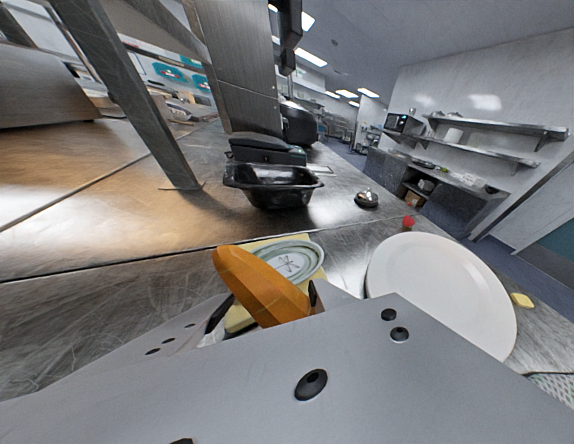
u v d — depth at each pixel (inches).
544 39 49.72
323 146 50.61
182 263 7.67
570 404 6.56
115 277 6.49
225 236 9.74
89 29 7.24
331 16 71.91
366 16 65.24
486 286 10.80
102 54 7.76
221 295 3.40
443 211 63.96
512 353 8.11
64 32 36.22
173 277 7.04
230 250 3.39
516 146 59.02
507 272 62.18
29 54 14.57
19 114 13.53
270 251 8.16
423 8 53.42
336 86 211.01
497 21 50.03
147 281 6.66
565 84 47.60
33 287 5.61
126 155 14.83
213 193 13.26
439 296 9.27
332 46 100.71
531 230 69.45
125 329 5.32
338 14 69.16
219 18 16.51
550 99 50.47
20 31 17.49
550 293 57.55
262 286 3.39
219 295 3.40
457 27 56.95
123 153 15.00
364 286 9.26
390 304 2.48
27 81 14.23
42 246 6.75
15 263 6.04
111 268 6.72
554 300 54.59
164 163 11.42
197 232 9.45
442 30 60.42
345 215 15.90
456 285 10.44
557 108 49.55
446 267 11.84
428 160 92.65
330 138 333.01
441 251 13.58
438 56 77.49
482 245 77.41
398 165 82.47
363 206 18.91
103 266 6.86
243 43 18.34
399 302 2.56
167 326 2.31
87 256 6.87
